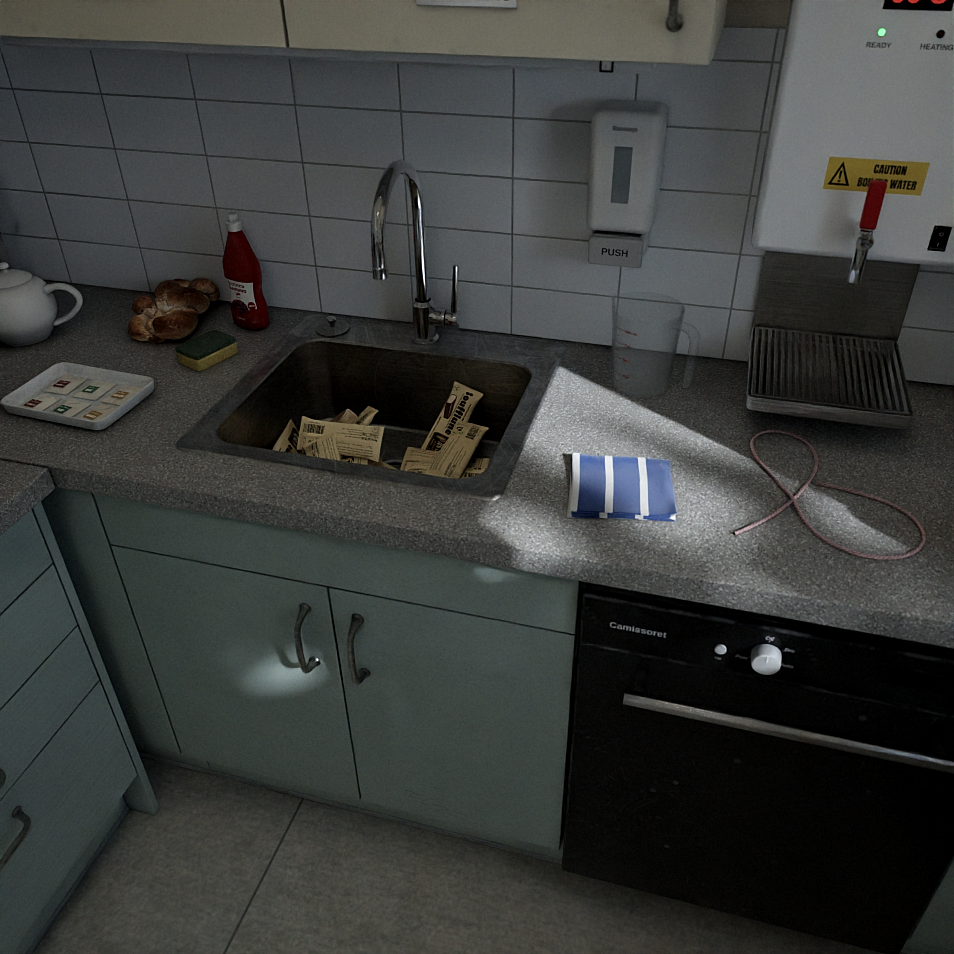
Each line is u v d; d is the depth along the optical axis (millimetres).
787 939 1642
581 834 1560
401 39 1121
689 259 1509
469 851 1795
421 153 1534
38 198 1815
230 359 1622
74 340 1694
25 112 1707
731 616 1183
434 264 1650
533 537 1191
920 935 1475
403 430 1730
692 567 1137
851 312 1473
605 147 1350
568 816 1540
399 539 1227
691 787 1402
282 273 1754
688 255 1506
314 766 1699
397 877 1751
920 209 1225
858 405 1307
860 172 1219
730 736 1309
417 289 1605
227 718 1687
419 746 1565
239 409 1490
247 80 1546
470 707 1461
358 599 1384
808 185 1248
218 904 1711
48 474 1344
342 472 1315
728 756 1336
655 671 1275
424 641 1397
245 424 1513
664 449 1361
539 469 1321
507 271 1616
